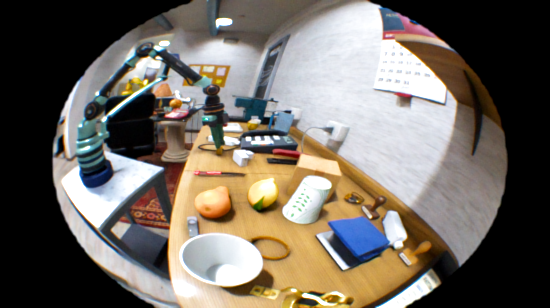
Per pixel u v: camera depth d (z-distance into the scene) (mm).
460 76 90
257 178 491
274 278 192
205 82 399
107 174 353
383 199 361
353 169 591
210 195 285
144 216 1031
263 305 128
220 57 2499
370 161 554
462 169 236
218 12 946
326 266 228
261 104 1129
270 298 144
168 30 1478
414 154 390
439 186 301
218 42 2237
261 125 1195
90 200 243
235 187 426
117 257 483
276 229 311
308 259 243
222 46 2332
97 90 1317
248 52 2574
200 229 267
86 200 230
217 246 172
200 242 155
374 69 488
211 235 160
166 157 1972
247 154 574
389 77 429
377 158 525
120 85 2173
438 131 309
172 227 249
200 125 3165
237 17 1362
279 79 1515
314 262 237
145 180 438
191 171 452
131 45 1263
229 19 1422
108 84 219
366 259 218
